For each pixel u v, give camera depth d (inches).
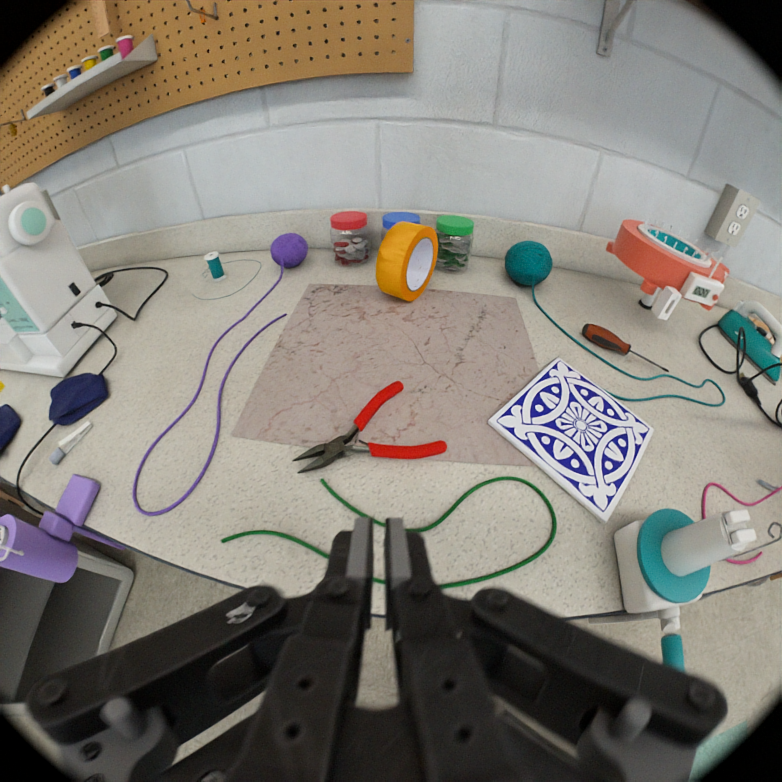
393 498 10.24
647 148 13.84
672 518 7.29
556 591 7.87
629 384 13.48
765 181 11.54
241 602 2.32
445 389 13.29
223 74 12.84
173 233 22.15
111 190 19.72
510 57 11.93
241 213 22.18
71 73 9.35
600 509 9.24
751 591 23.97
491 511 9.82
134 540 8.72
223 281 20.24
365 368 14.14
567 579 8.08
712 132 11.09
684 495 9.41
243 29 10.67
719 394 12.91
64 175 17.75
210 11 9.43
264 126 16.73
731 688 16.45
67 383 13.41
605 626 26.48
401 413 12.49
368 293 18.25
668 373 14.01
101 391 12.82
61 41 8.05
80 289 14.27
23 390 13.63
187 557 8.58
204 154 18.14
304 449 11.49
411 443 11.58
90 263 24.49
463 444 11.51
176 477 10.52
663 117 11.85
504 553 8.85
